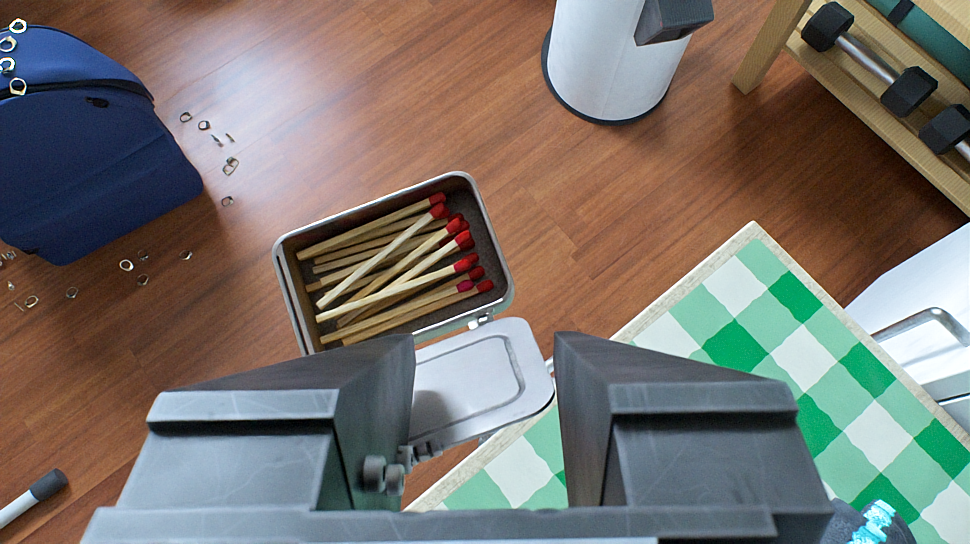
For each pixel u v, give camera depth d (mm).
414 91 1477
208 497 88
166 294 1327
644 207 1398
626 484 89
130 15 1529
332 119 1453
